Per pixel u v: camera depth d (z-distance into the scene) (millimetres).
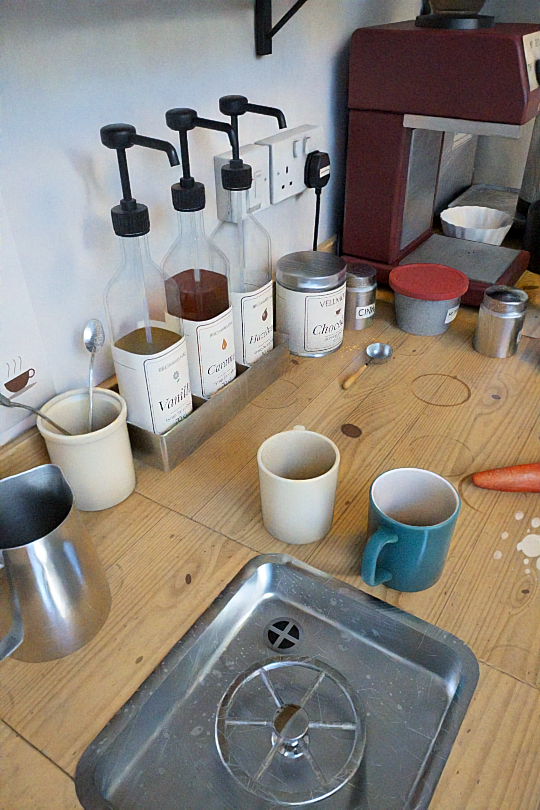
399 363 929
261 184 873
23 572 480
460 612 570
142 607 578
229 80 803
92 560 536
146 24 664
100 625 554
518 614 568
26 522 566
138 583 600
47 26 569
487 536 646
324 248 1126
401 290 955
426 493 605
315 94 985
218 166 824
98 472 651
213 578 604
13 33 545
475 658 530
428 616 567
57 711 497
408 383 884
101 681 518
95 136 652
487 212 1297
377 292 1131
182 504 688
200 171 809
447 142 1311
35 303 652
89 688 513
